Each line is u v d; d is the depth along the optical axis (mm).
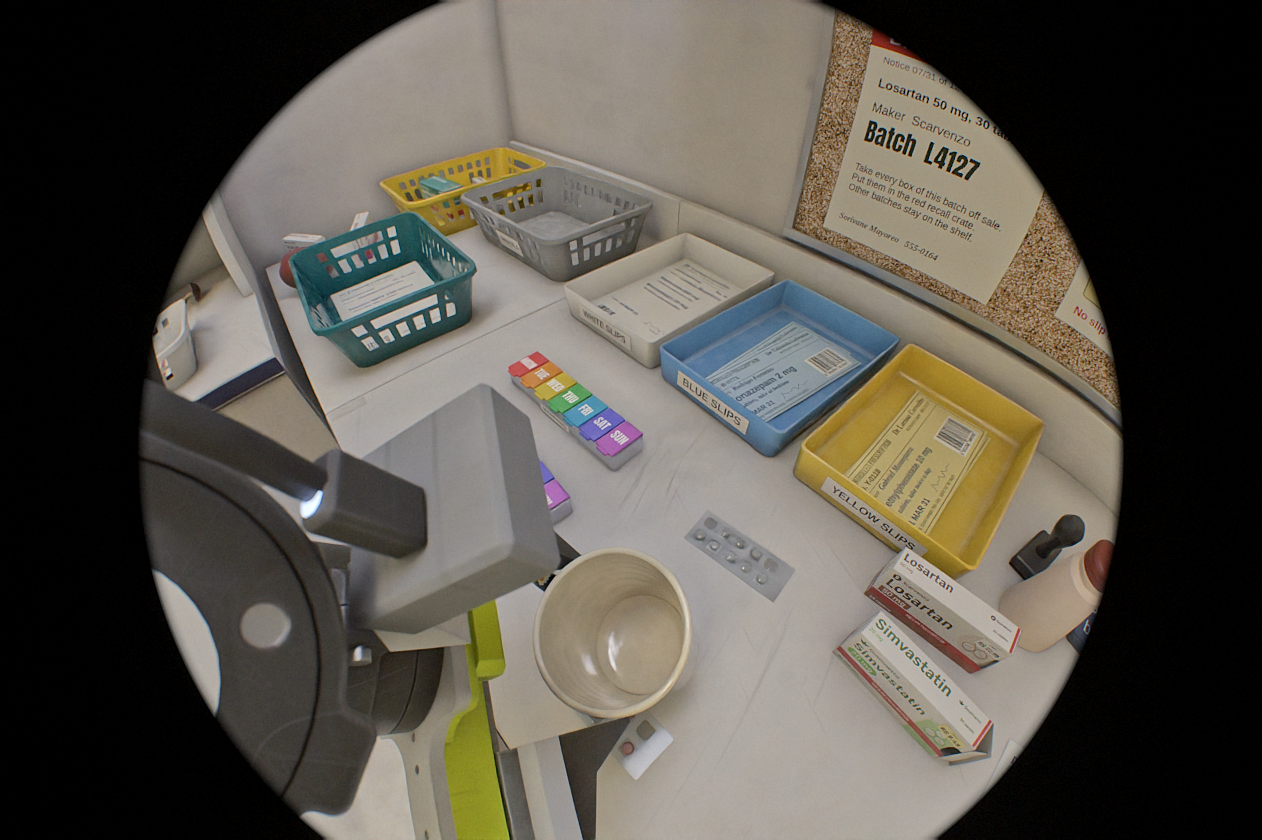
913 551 337
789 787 255
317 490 53
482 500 66
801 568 354
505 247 698
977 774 245
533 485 77
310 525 53
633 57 568
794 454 430
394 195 713
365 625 68
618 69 601
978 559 306
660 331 552
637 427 455
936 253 418
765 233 573
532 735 279
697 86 527
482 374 512
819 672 301
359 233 627
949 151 352
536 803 129
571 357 530
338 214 775
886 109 372
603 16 555
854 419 454
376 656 106
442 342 555
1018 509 383
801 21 380
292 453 50
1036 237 331
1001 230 355
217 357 476
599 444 408
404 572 66
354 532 57
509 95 834
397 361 532
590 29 587
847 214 471
